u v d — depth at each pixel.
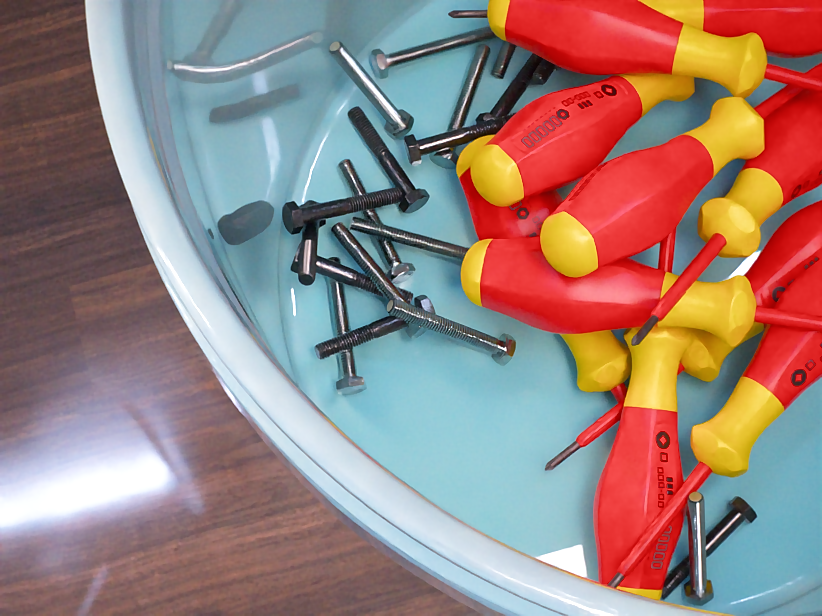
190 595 0.604
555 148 0.577
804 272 0.577
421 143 0.619
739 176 0.592
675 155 0.566
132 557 0.607
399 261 0.617
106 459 0.615
